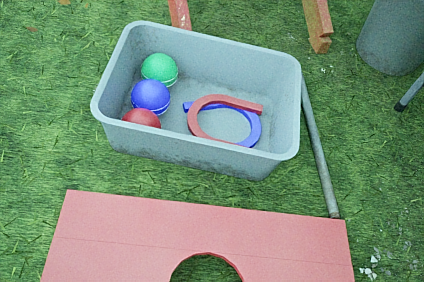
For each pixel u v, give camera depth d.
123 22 1.238
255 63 1.070
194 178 0.959
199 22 1.300
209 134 1.038
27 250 0.797
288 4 1.445
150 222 0.801
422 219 1.003
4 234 0.806
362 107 1.200
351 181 1.034
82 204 0.799
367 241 0.940
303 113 1.144
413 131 1.178
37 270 0.779
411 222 0.992
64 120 0.991
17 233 0.811
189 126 1.008
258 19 1.363
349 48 1.357
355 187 1.025
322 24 1.256
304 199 0.977
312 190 0.997
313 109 1.160
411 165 1.100
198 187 0.946
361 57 1.333
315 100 1.183
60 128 0.976
